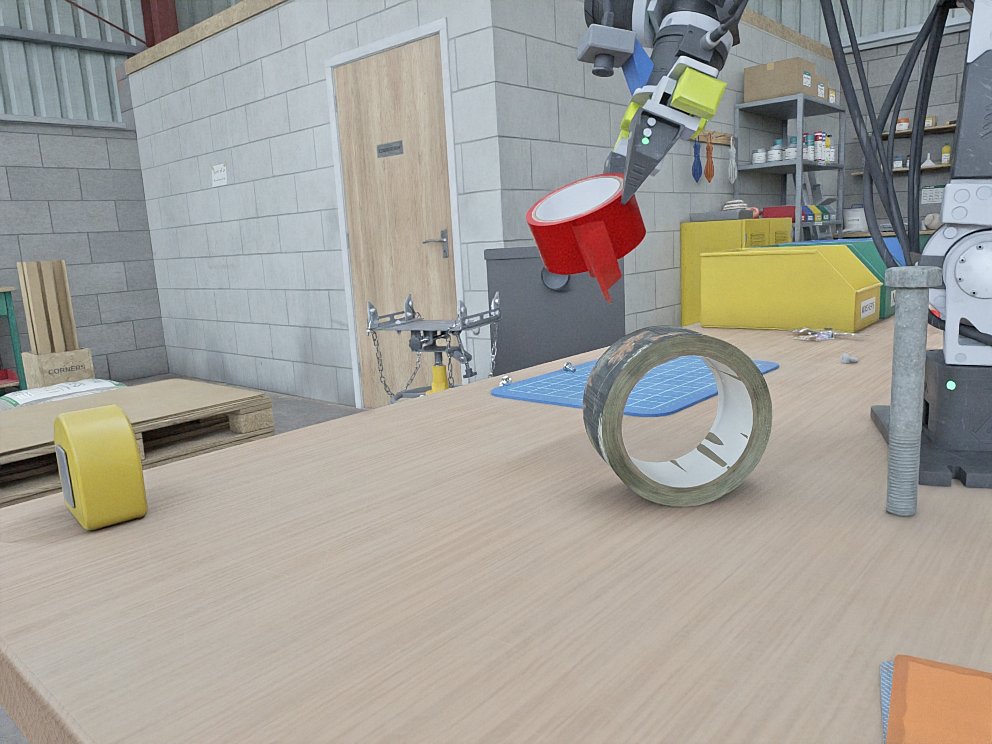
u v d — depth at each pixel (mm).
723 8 520
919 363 393
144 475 569
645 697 265
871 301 1143
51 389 3640
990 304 471
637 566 369
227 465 584
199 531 448
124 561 409
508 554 391
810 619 310
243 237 5208
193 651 312
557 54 3794
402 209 4047
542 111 3740
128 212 6057
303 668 295
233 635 324
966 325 503
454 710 264
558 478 509
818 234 6279
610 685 273
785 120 6113
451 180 3740
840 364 851
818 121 6765
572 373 872
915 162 537
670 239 4849
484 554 393
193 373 6112
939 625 300
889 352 909
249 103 4864
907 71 519
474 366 3883
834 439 562
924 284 379
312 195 4575
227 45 4920
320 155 4450
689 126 498
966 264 472
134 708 275
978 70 457
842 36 7319
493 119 3506
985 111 459
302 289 4828
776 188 6139
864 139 523
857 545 378
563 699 266
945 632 295
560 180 3901
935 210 6783
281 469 565
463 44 3548
